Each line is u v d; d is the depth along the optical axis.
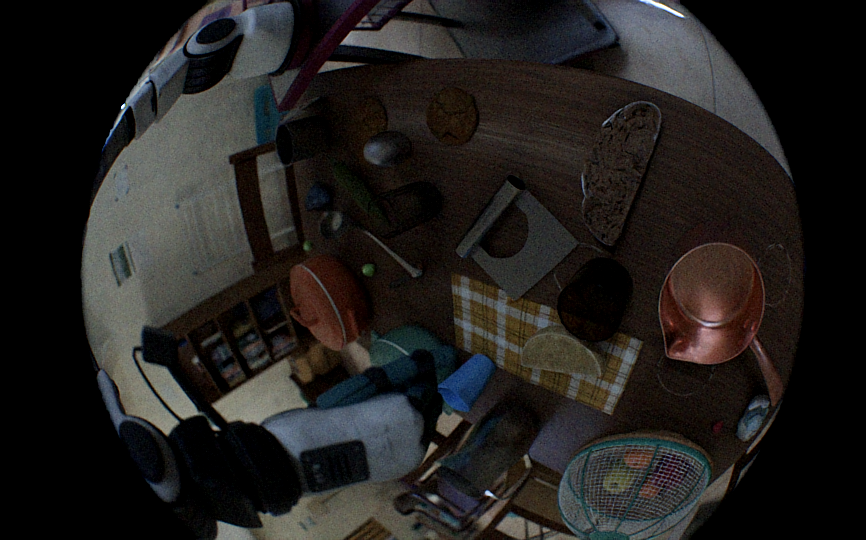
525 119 0.375
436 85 0.430
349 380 0.202
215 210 2.100
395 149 0.482
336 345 0.781
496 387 0.639
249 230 0.916
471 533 3.572
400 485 4.276
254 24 0.291
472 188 0.477
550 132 0.362
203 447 0.112
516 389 0.602
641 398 0.421
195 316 2.071
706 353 0.271
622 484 0.425
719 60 0.446
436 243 0.575
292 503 0.137
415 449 0.195
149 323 1.796
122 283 1.468
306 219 0.869
